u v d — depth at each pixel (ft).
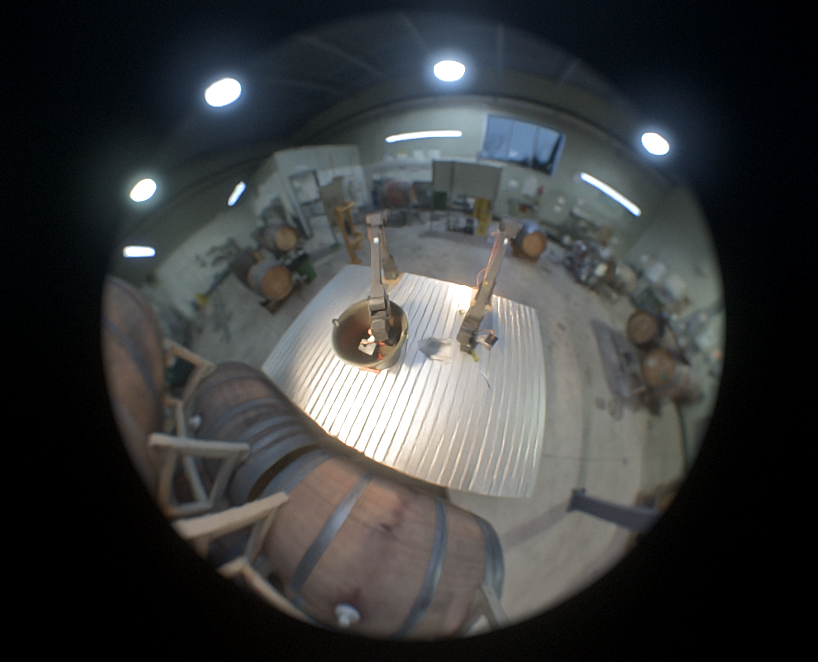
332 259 9.026
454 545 0.584
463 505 2.158
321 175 10.006
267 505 0.435
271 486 0.730
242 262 6.093
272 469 1.086
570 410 3.136
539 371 2.049
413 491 1.383
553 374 4.004
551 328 5.162
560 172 6.381
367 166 13.453
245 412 1.248
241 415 1.167
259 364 4.561
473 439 1.618
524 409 1.742
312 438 1.876
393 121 8.036
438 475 1.346
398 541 0.597
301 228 11.598
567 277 7.634
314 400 1.927
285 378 2.115
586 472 1.703
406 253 8.722
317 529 0.516
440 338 2.487
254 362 4.601
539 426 1.529
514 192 10.592
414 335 2.637
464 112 5.796
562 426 2.913
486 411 1.796
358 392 2.057
